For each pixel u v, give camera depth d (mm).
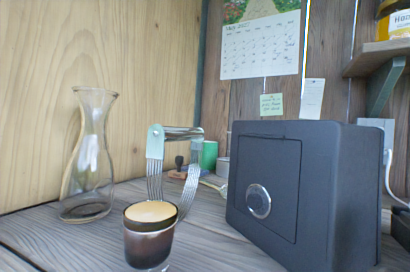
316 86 587
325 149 168
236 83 704
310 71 597
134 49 452
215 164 654
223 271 186
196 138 320
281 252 199
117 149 425
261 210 221
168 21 558
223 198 383
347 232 174
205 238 239
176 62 605
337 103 562
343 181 168
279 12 646
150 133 225
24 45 278
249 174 246
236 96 702
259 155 234
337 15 572
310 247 173
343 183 168
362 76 529
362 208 191
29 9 282
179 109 636
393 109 508
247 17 695
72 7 330
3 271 176
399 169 499
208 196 388
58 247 207
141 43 470
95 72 370
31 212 280
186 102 673
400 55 392
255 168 238
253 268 193
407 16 377
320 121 173
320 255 165
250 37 687
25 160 285
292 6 628
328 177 163
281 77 635
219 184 482
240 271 188
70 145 337
